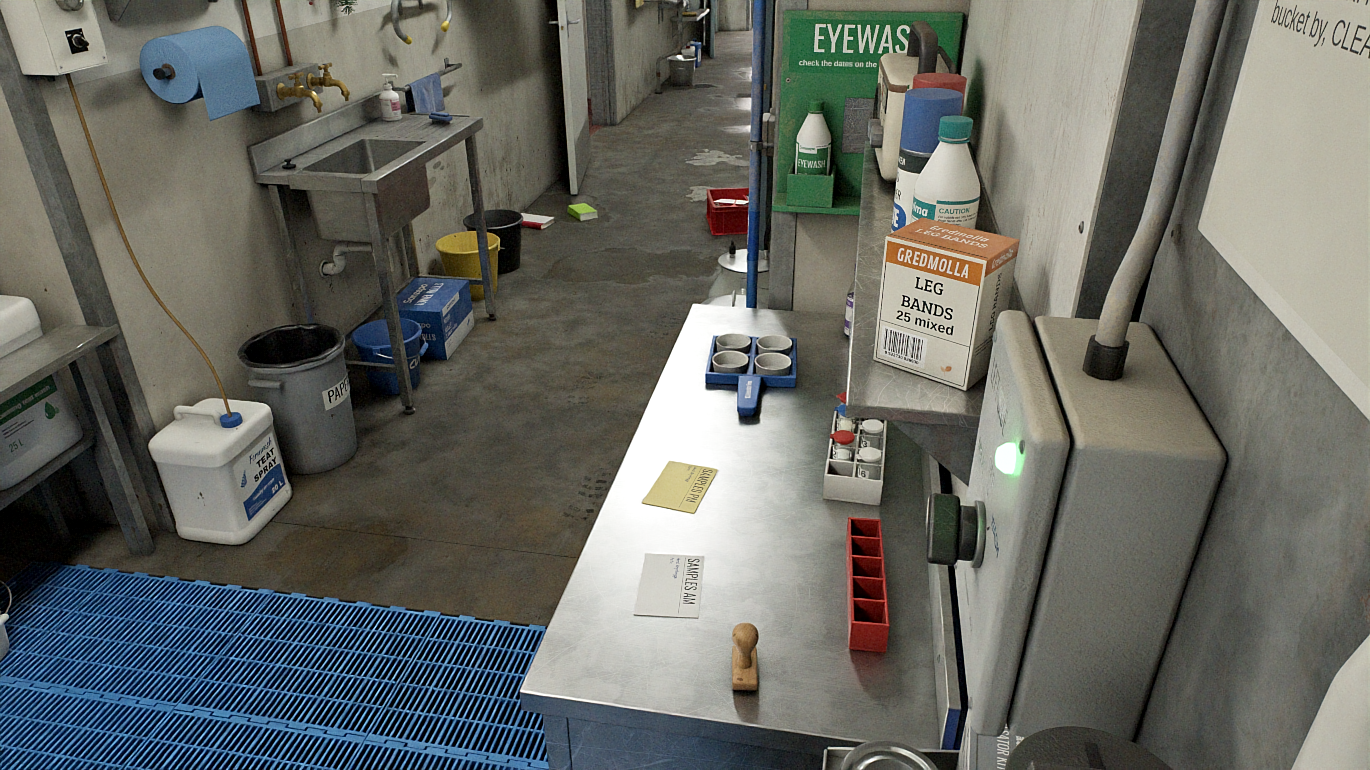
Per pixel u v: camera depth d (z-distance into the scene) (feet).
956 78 3.766
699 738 3.513
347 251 11.194
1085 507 1.579
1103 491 1.558
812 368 5.883
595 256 15.886
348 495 9.739
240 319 9.935
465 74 14.986
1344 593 1.134
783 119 6.112
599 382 11.890
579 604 3.981
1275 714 1.278
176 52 8.011
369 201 9.912
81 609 8.282
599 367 12.257
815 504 4.603
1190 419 1.579
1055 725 1.829
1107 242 2.292
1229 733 1.414
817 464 4.918
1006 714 1.839
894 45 5.764
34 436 7.671
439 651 7.756
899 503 4.605
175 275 8.924
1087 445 1.526
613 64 23.639
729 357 5.888
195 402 9.349
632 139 23.057
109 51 7.927
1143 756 1.459
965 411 2.699
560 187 19.488
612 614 3.925
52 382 7.802
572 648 3.753
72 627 8.066
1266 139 1.438
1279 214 1.373
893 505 4.590
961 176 3.148
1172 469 1.515
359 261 12.238
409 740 6.953
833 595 4.017
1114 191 2.231
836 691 3.542
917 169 3.563
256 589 8.477
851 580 3.886
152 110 8.462
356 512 9.475
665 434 5.197
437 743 6.927
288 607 8.259
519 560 8.783
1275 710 1.279
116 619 8.137
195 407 8.859
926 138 3.496
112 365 8.297
